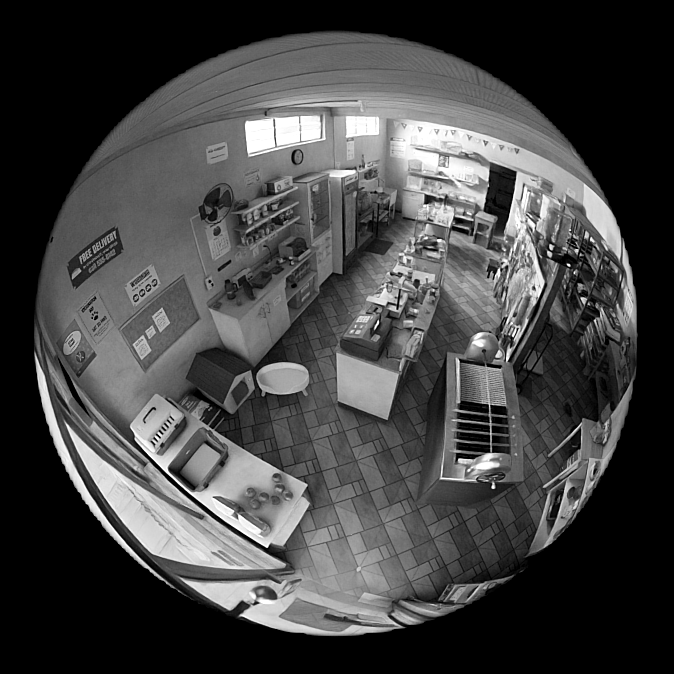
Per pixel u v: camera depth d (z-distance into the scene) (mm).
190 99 730
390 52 382
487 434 1786
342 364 2591
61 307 1309
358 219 5178
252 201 3028
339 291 4695
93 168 1072
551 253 1893
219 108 1463
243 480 1831
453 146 5000
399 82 903
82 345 1616
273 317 3505
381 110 3349
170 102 594
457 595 1155
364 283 4856
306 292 4301
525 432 2665
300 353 3710
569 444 2228
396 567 1789
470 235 6543
